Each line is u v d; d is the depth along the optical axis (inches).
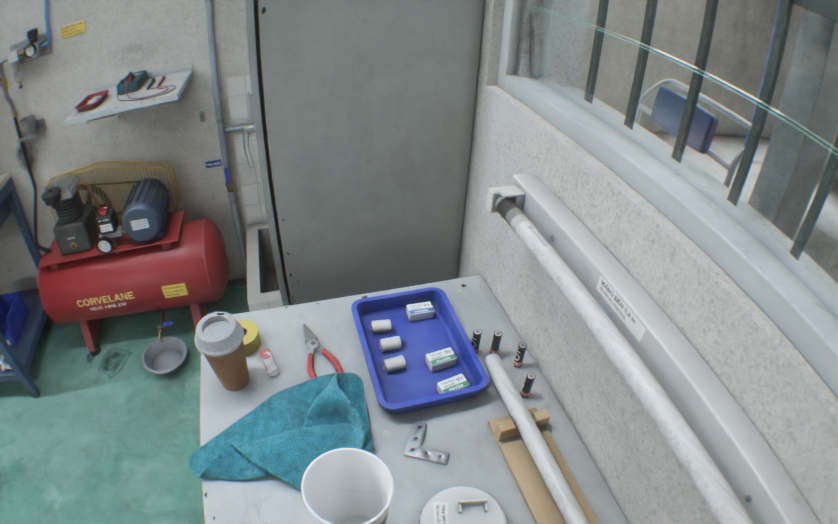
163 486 50.83
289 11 25.15
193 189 71.94
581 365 24.94
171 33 55.50
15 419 52.73
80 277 58.76
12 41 44.11
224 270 69.49
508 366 29.89
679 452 13.52
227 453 22.84
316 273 38.06
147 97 49.78
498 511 20.73
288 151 31.01
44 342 66.97
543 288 28.15
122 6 49.81
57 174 60.40
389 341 29.95
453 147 34.80
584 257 20.93
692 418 14.79
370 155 33.18
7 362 53.43
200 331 24.21
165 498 49.49
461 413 26.87
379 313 32.96
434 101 32.04
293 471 22.14
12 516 39.68
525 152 27.62
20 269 66.52
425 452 24.59
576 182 23.04
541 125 25.45
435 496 21.40
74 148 59.35
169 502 49.16
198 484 52.14
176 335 72.79
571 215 23.39
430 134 33.57
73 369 63.53
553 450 24.52
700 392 14.45
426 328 32.11
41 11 43.96
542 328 28.93
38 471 47.05
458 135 34.29
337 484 18.81
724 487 11.79
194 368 67.69
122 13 50.46
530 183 25.87
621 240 20.27
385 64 29.31
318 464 17.21
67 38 48.68
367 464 17.94
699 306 15.91
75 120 46.30
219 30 58.03
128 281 61.28
